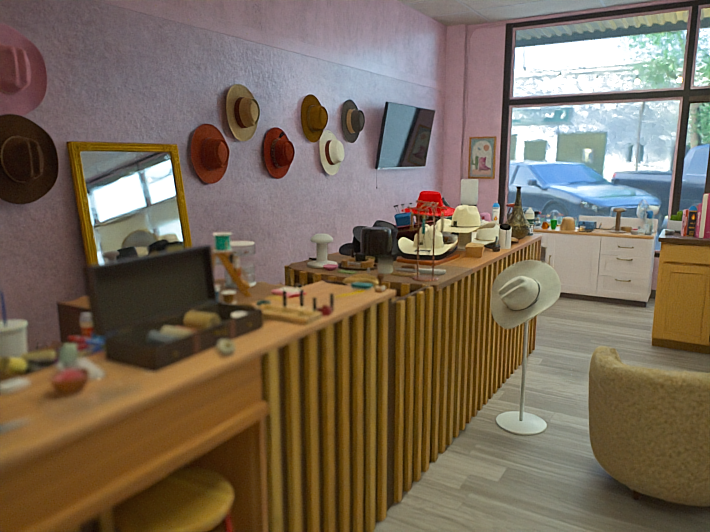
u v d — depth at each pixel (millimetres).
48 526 1061
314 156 4710
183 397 1354
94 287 1452
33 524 1061
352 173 5247
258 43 4004
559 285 2925
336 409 1998
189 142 3555
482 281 3258
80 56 2891
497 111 6682
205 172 3669
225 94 3780
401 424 2435
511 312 3059
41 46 2719
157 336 1559
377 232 3144
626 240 5710
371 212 5621
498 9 6001
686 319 4365
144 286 1623
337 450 2031
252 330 1713
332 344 1894
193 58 3519
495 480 2675
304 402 1822
